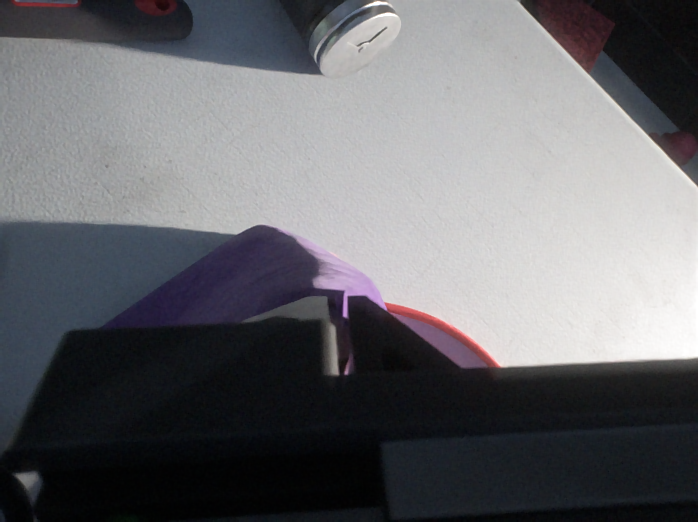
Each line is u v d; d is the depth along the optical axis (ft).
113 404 0.182
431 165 1.344
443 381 0.192
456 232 1.316
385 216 1.281
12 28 1.104
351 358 0.337
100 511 0.191
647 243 1.443
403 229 1.284
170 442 0.172
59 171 1.129
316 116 1.300
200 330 0.211
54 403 0.182
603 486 0.170
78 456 0.173
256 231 1.103
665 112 4.843
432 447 0.180
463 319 1.266
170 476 0.198
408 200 1.305
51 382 0.189
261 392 0.187
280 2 1.268
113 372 0.193
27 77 1.159
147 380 0.190
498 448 0.180
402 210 1.295
